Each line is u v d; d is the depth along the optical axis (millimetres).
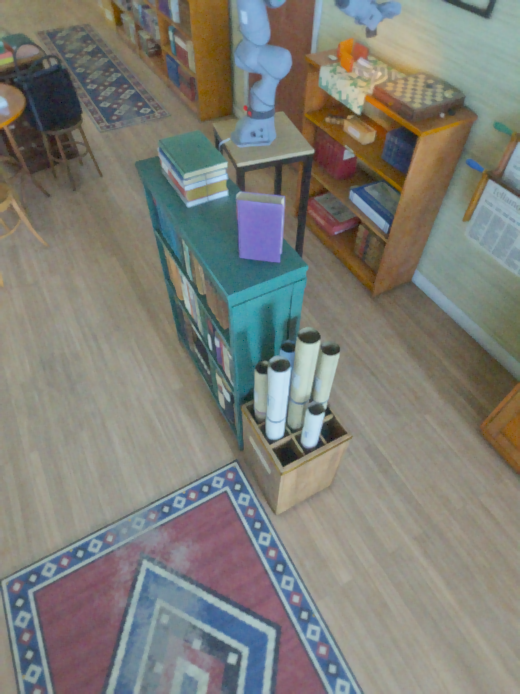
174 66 4260
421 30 2134
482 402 2323
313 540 1903
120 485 2045
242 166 2031
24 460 2116
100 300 2752
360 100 2171
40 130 3083
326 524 1944
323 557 1863
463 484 2056
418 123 1970
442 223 2478
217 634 1692
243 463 2112
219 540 1897
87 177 3574
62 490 2029
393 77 2240
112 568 1829
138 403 2308
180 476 2072
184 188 1463
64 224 3207
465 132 2076
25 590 1779
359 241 2800
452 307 2637
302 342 1257
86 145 3356
